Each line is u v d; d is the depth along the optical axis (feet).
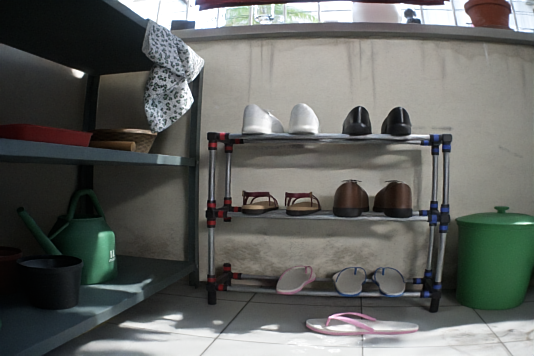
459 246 3.569
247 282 4.431
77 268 2.500
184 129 4.565
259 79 4.427
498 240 3.170
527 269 3.172
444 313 3.257
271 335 2.901
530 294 3.540
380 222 4.199
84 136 2.474
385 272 3.977
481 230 3.270
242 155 4.450
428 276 3.786
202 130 4.529
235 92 4.470
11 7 2.256
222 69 4.499
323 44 4.311
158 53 3.050
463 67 4.049
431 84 4.113
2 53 3.121
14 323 2.035
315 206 3.921
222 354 2.514
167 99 3.525
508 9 3.970
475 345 2.470
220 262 4.483
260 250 4.409
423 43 4.124
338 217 3.471
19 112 3.469
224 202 4.143
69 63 3.879
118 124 4.710
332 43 4.294
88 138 2.516
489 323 2.882
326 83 4.305
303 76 4.346
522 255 3.130
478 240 3.296
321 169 4.308
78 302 2.585
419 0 3.580
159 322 3.083
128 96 4.693
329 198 4.292
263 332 2.964
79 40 3.158
